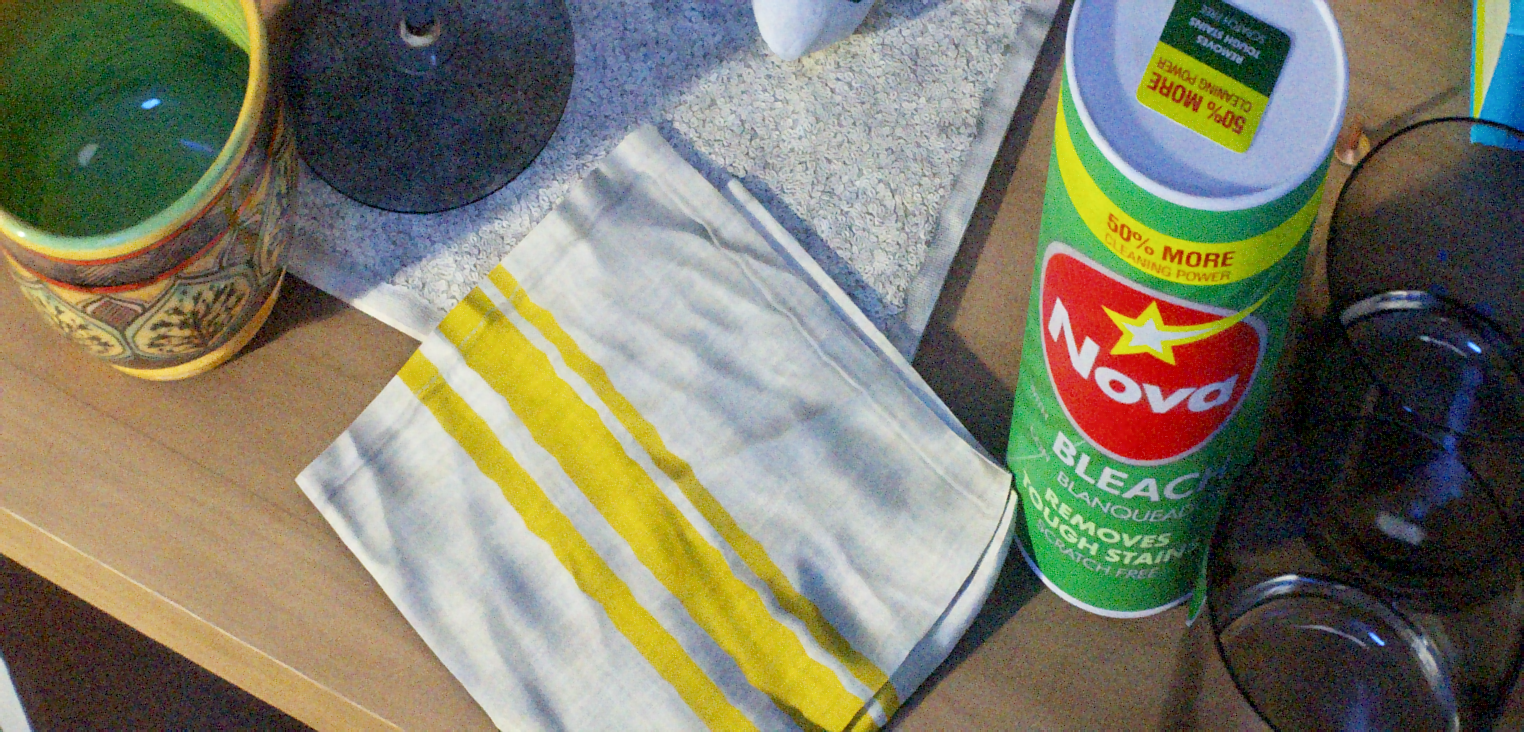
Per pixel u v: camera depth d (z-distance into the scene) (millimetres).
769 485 839
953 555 828
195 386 860
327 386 861
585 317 860
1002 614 834
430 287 869
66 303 804
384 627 830
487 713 816
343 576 836
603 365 854
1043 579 836
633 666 821
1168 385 739
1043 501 810
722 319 861
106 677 1228
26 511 842
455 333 860
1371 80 910
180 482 847
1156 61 696
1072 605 836
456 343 859
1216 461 775
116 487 846
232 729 1398
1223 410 753
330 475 844
